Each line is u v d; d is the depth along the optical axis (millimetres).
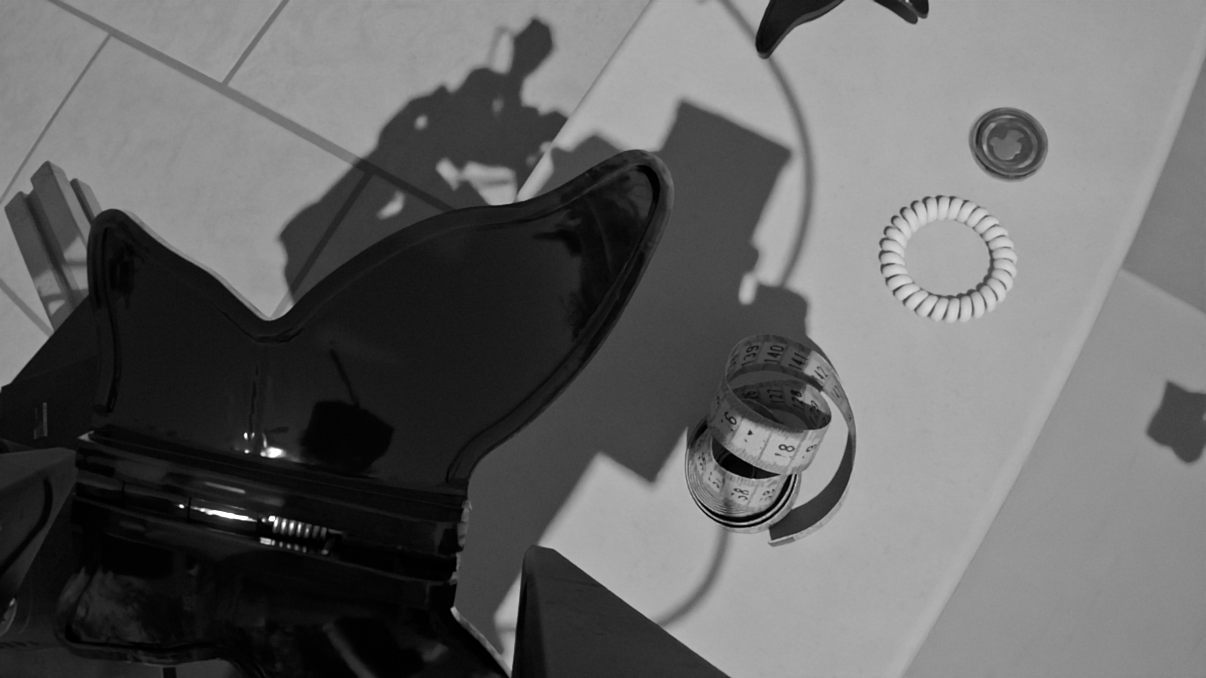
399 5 1157
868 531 350
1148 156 358
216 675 351
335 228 1086
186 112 1209
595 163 422
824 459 362
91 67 1300
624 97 428
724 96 415
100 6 1341
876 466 356
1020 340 353
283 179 1127
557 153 429
